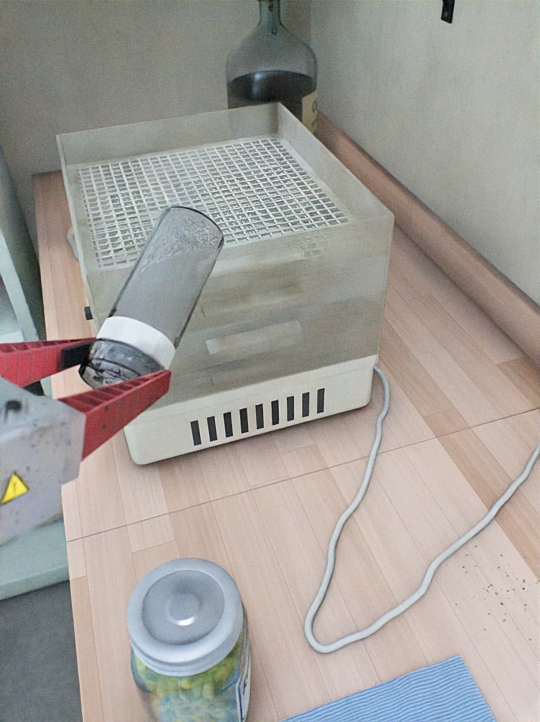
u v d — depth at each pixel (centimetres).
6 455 25.3
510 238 78.5
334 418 70.9
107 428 33.2
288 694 48.9
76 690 134.1
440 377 75.5
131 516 61.9
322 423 70.4
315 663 50.6
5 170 114.7
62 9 107.8
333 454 67.0
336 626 52.9
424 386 74.4
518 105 71.6
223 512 61.9
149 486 64.6
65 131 120.2
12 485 26.2
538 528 59.4
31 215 128.1
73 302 89.7
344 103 116.0
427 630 52.4
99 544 59.6
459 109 82.5
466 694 48.2
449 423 69.8
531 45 67.5
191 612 40.6
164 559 58.2
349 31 107.5
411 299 87.6
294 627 52.9
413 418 70.6
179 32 115.8
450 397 72.9
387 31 95.5
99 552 58.9
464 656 50.7
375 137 107.2
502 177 77.2
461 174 85.4
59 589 151.9
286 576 56.5
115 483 65.0
